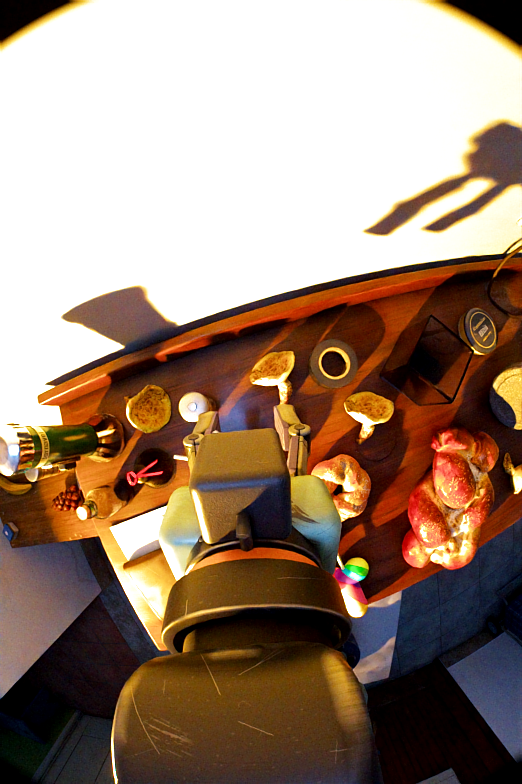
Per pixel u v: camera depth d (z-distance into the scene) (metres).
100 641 1.100
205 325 0.310
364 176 0.140
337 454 0.346
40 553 0.772
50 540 0.638
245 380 0.351
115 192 0.105
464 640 1.075
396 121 0.092
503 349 0.350
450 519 0.289
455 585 1.099
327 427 0.347
